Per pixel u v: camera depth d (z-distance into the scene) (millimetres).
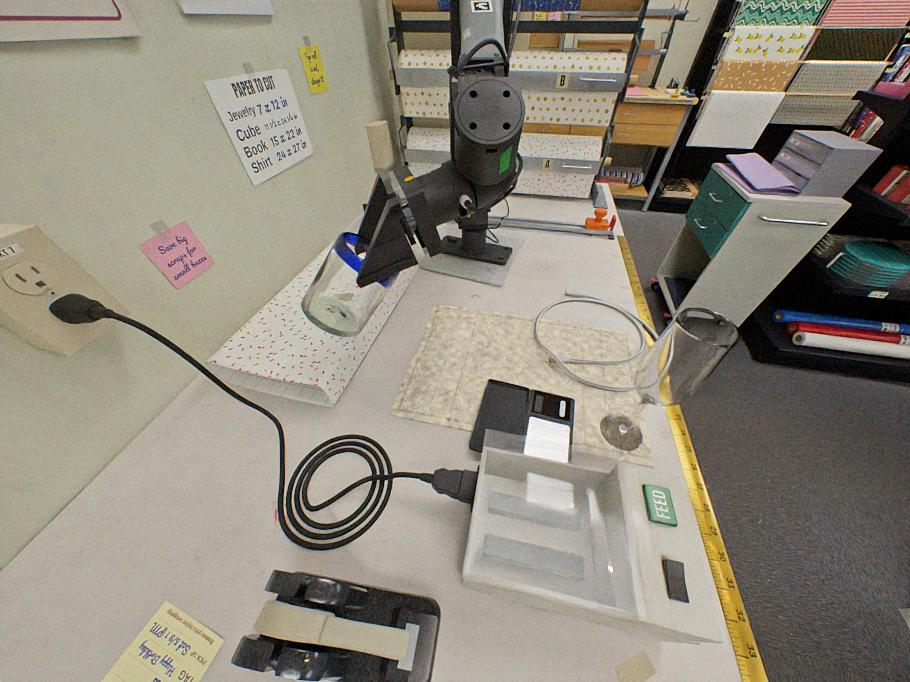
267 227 614
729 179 1455
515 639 296
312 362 460
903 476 1281
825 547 1109
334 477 400
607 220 834
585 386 494
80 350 371
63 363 358
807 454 1345
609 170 3151
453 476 342
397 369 524
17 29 291
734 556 1090
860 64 2184
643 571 237
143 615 308
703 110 2481
